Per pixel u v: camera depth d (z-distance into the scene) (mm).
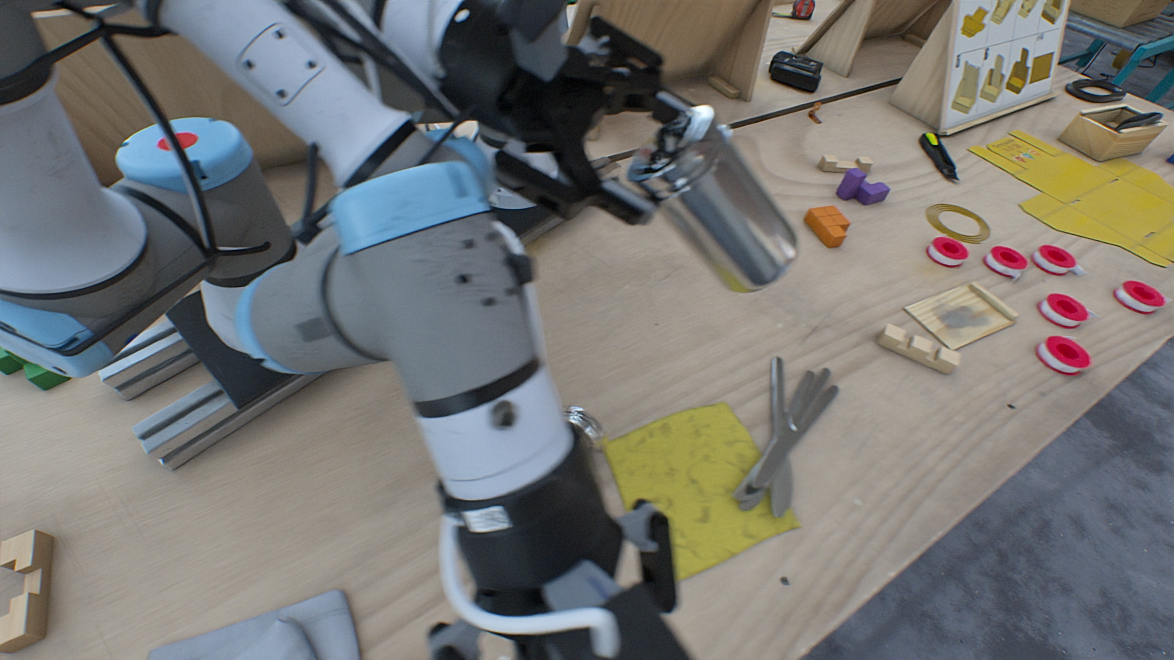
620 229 760
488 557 214
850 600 445
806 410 557
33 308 311
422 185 186
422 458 504
